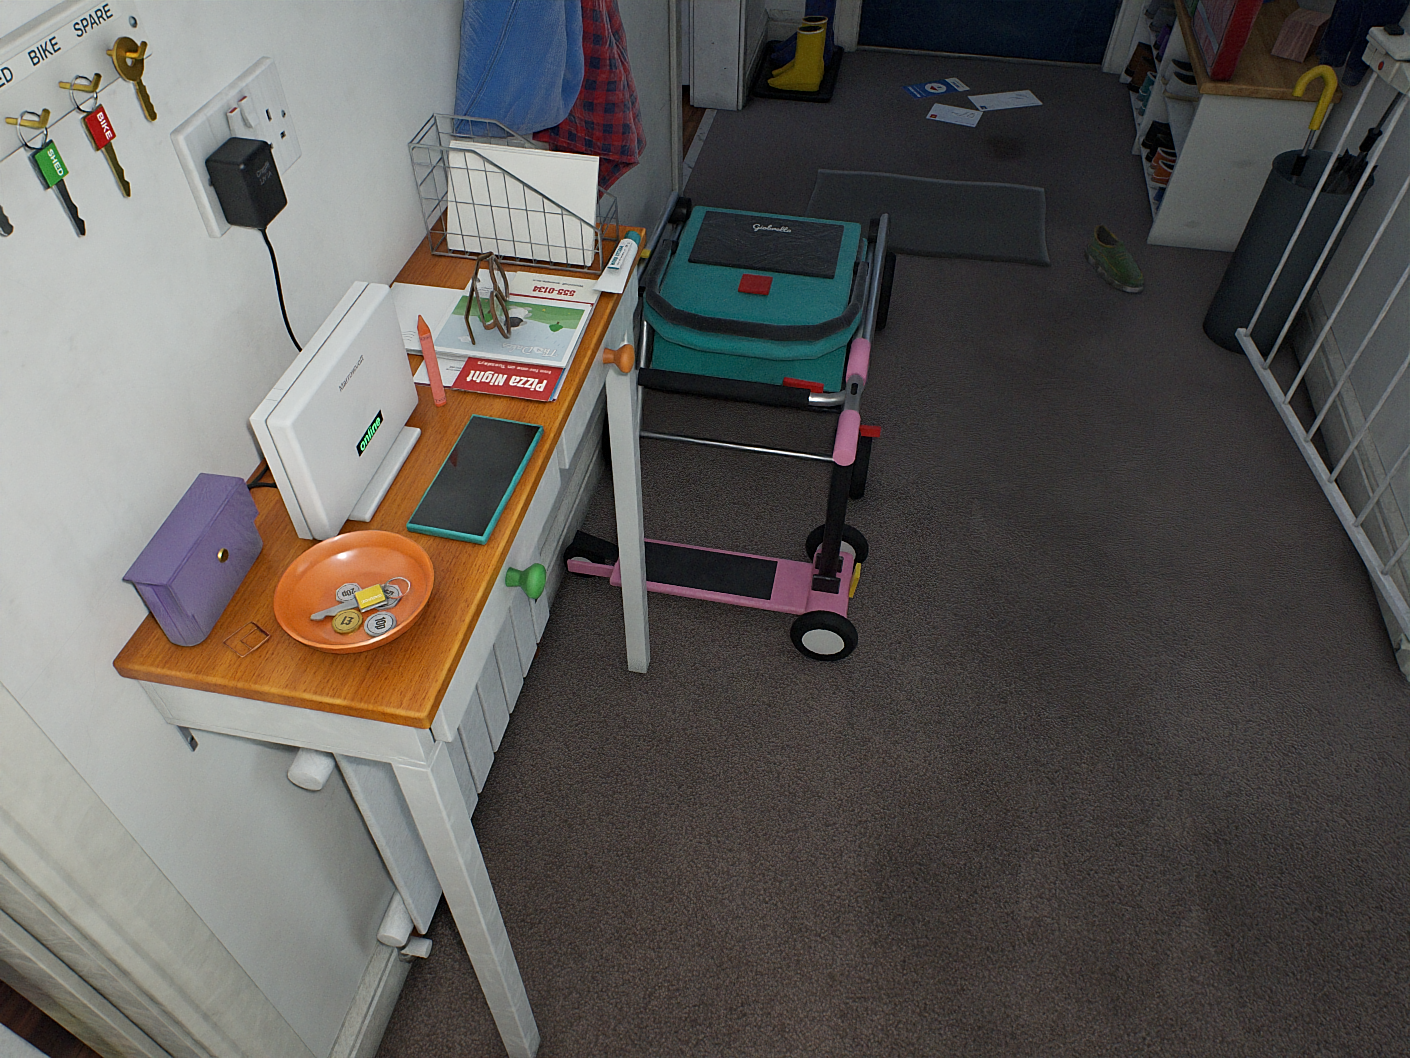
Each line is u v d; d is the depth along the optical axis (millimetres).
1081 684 1818
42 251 666
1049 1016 1436
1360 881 1578
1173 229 2779
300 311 969
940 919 1526
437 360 1041
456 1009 1433
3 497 664
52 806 722
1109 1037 1419
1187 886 1567
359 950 1330
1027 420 2310
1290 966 1489
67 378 701
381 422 908
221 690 780
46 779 712
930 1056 1398
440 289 1116
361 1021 1332
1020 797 1665
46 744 707
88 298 709
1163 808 1656
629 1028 1418
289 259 939
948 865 1584
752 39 3469
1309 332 2435
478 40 1180
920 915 1530
